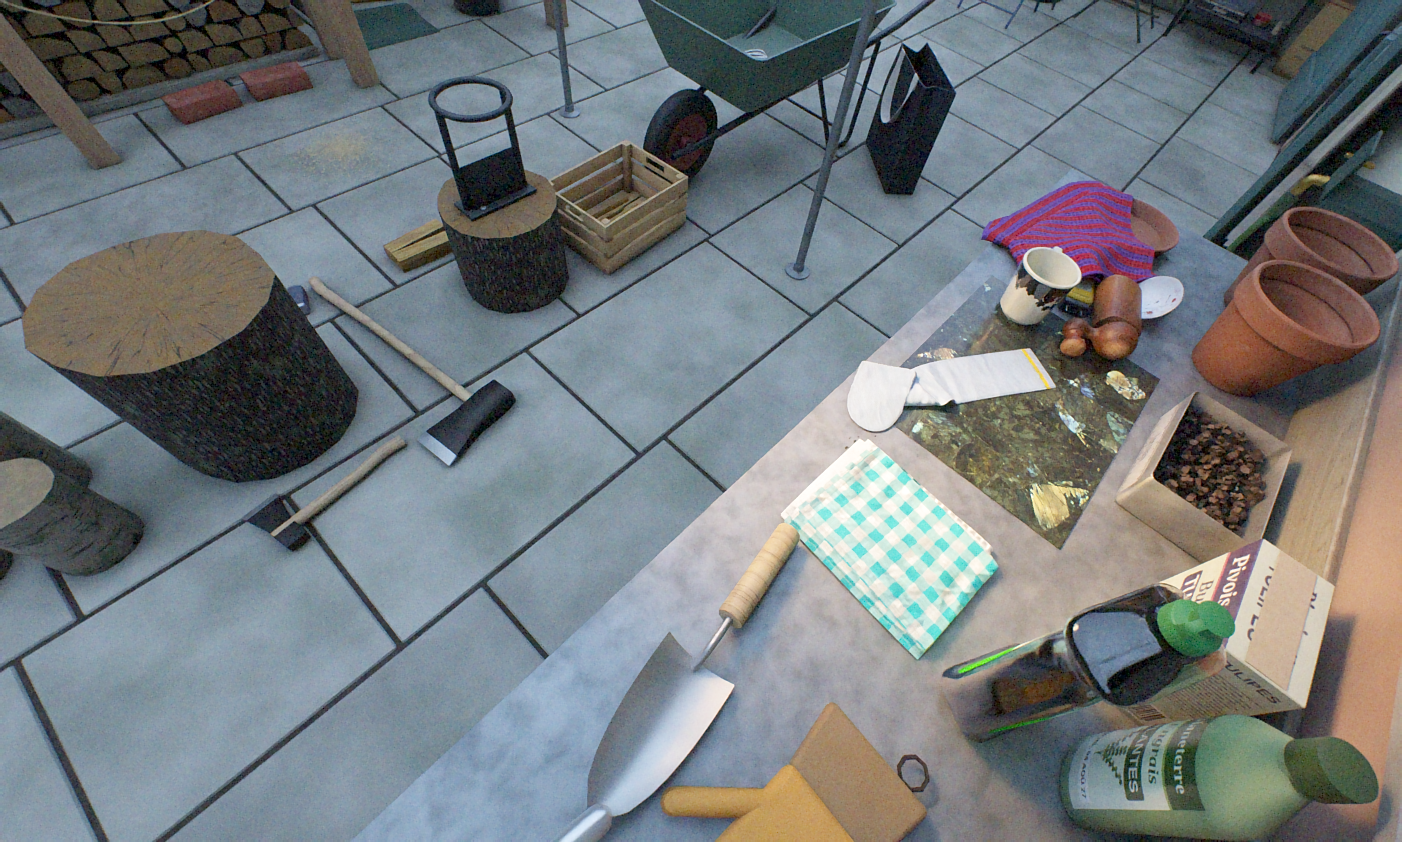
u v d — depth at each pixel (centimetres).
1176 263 98.1
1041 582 62.7
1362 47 275.9
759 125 265.2
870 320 203.7
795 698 53.3
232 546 136.4
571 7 307.2
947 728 53.4
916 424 72.3
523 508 150.2
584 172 202.6
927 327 82.4
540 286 182.2
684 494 157.9
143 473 143.4
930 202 247.7
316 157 216.5
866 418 71.6
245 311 120.7
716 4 223.9
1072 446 73.4
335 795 113.1
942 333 81.8
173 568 132.2
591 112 254.7
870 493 64.6
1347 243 86.3
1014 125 293.6
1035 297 79.3
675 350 185.6
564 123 247.6
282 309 128.2
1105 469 72.0
